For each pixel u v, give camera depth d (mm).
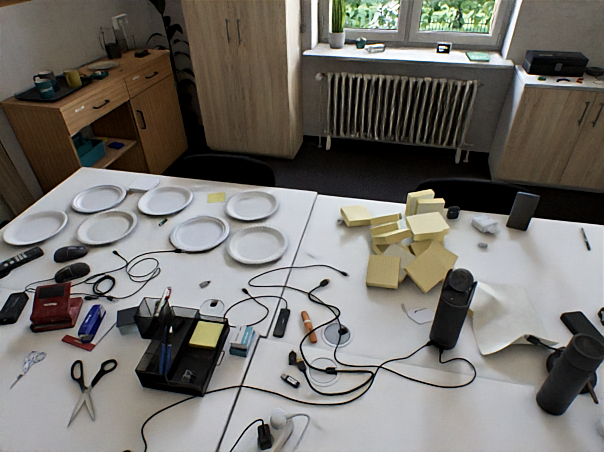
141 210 1684
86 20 2859
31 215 1675
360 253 1485
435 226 1416
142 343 1158
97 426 971
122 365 1102
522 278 1371
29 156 2519
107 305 1298
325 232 1587
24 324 1220
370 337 1191
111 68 2794
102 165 2692
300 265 1440
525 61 2918
